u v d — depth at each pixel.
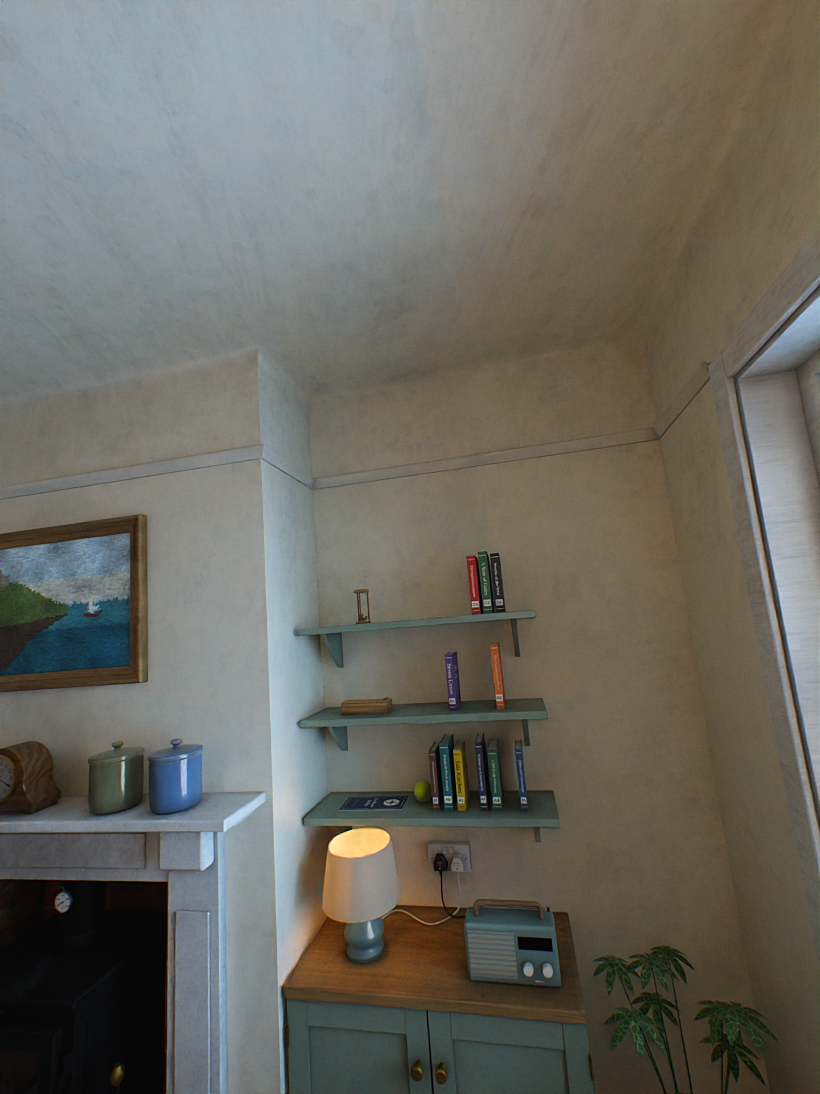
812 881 1.000
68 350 1.537
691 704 1.549
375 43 0.797
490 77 0.860
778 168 0.891
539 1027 1.195
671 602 1.598
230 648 1.482
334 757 1.776
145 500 1.616
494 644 1.528
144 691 1.527
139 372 1.666
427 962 1.374
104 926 1.623
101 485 1.661
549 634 1.668
